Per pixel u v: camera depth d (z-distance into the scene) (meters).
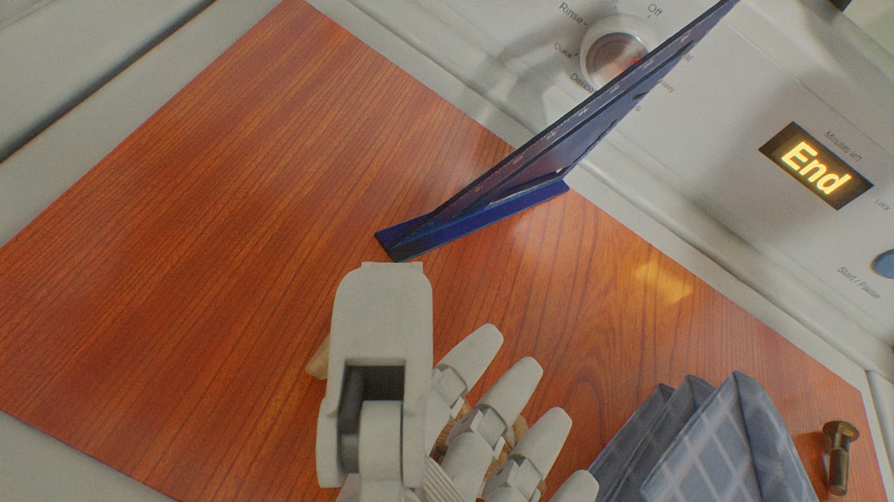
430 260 0.386
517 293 0.409
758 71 0.521
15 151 0.308
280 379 0.295
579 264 0.460
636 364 0.431
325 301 0.331
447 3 0.544
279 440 0.279
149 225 0.303
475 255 0.409
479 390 0.350
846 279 0.620
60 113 0.327
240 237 0.326
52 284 0.266
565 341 0.408
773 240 0.612
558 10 0.527
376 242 0.371
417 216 0.401
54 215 0.282
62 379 0.248
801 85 0.520
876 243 0.590
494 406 0.237
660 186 0.592
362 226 0.373
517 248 0.434
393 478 0.114
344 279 0.138
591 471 0.359
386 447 0.112
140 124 0.337
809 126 0.539
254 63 0.401
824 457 0.484
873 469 0.510
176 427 0.260
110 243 0.289
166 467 0.250
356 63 0.455
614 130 0.581
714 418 0.365
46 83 0.319
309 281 0.332
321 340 0.317
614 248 0.494
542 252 0.446
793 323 0.583
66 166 0.302
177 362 0.275
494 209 0.438
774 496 0.353
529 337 0.393
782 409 0.491
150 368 0.268
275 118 0.385
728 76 0.529
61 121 0.315
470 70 0.532
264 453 0.272
